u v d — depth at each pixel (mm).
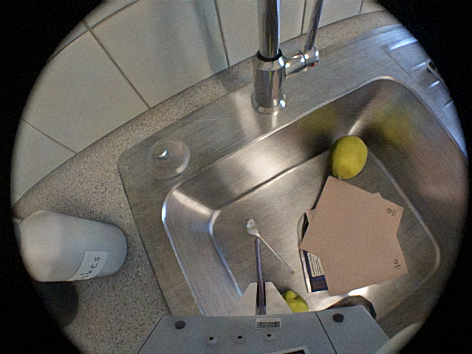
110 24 190
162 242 253
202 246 344
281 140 316
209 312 236
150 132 311
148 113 324
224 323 111
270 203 426
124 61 237
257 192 436
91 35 188
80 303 242
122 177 288
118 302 238
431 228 358
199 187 314
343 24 340
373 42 316
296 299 319
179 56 270
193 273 258
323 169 434
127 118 315
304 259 376
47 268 149
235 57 318
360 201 391
